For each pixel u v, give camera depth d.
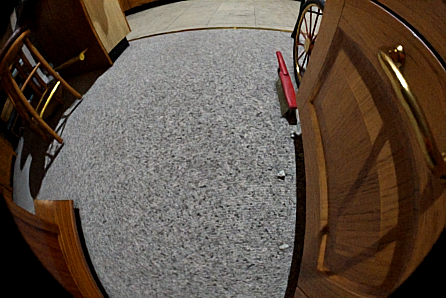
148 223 0.299
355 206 0.104
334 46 0.177
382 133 0.092
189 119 0.484
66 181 0.332
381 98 0.097
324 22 0.188
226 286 0.198
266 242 0.271
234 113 0.489
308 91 0.285
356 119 0.133
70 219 0.205
